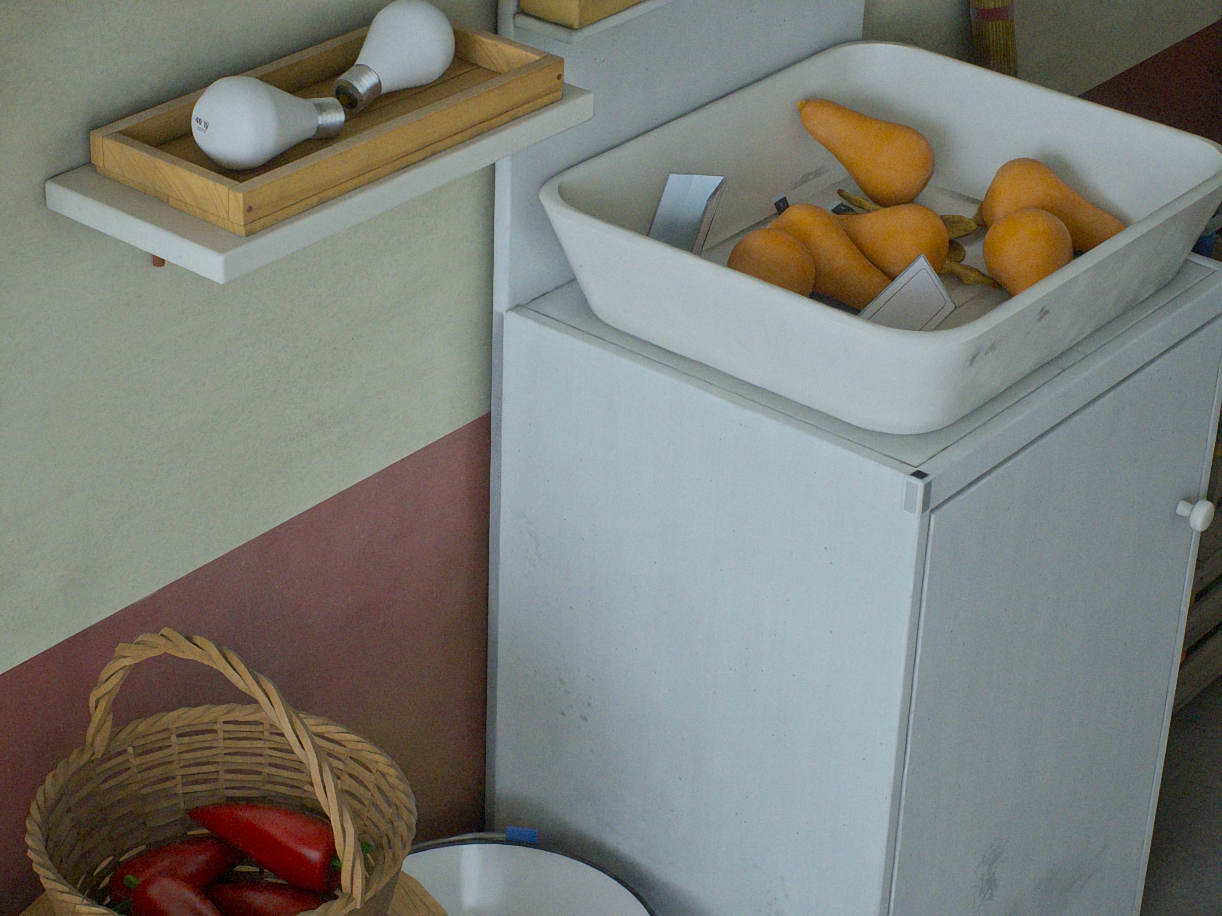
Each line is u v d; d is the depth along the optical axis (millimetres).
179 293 1925
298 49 1935
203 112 1767
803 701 2134
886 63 2419
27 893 2015
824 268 2171
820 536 2060
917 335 1953
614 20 2069
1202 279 2277
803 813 2179
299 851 1896
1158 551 2354
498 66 1941
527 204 2157
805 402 2060
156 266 1891
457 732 2373
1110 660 2353
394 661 2267
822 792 2157
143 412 1938
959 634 2109
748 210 2323
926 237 2184
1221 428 2802
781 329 2022
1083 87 2858
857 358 1986
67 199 1781
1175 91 3027
